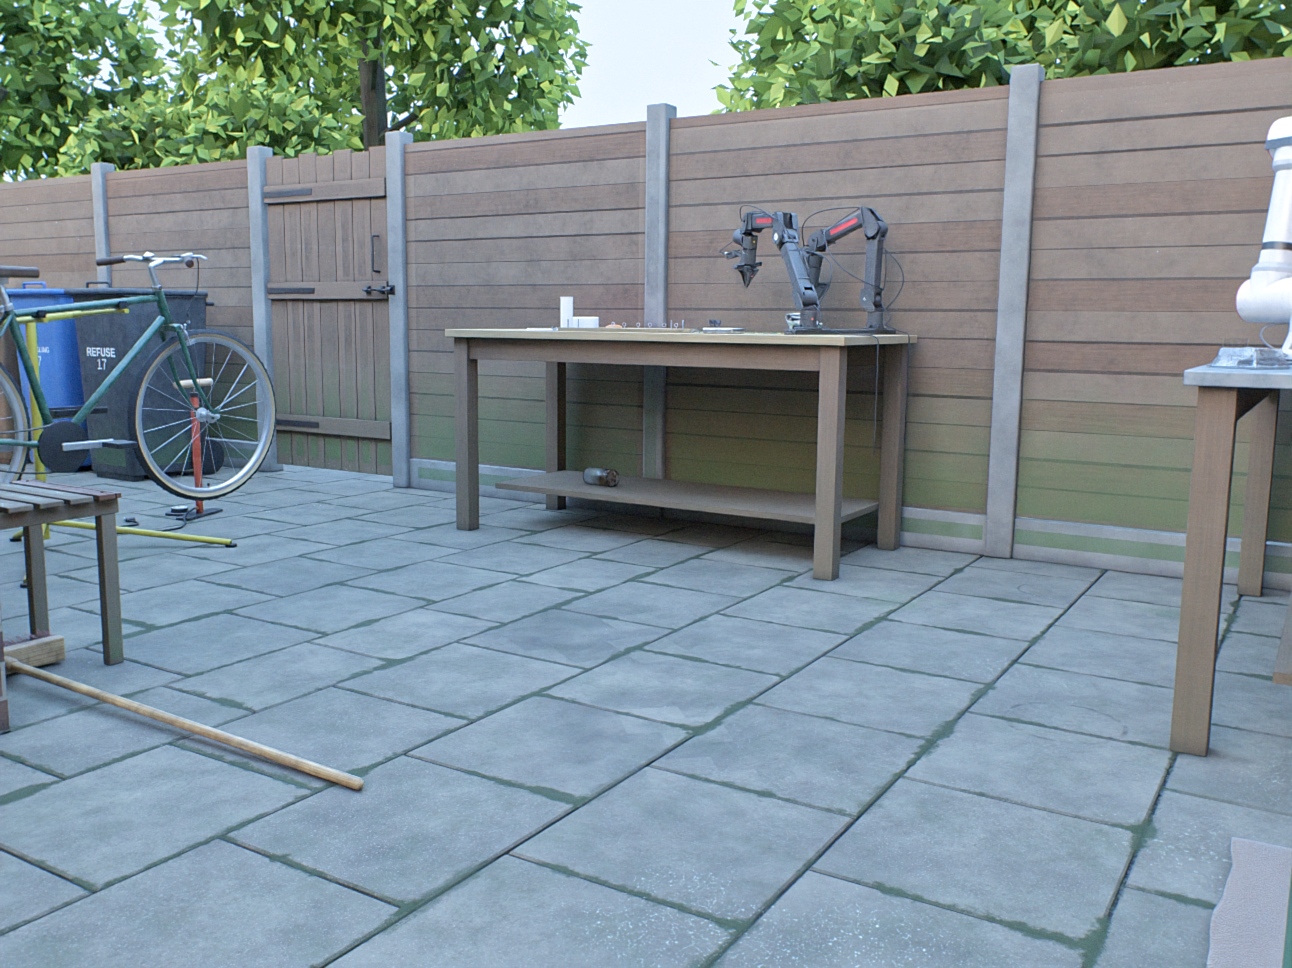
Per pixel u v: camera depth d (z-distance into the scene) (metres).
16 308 6.354
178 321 6.112
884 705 2.651
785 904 1.742
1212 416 2.270
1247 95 3.735
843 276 4.545
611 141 5.044
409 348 5.826
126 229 6.942
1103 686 2.805
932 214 4.328
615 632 3.245
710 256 4.850
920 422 4.448
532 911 1.714
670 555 4.309
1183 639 2.347
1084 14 4.621
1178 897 1.774
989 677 2.869
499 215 5.421
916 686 2.790
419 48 8.074
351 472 6.507
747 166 4.711
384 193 5.765
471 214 5.510
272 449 6.455
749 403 4.833
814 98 5.045
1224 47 4.103
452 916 1.698
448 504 5.427
